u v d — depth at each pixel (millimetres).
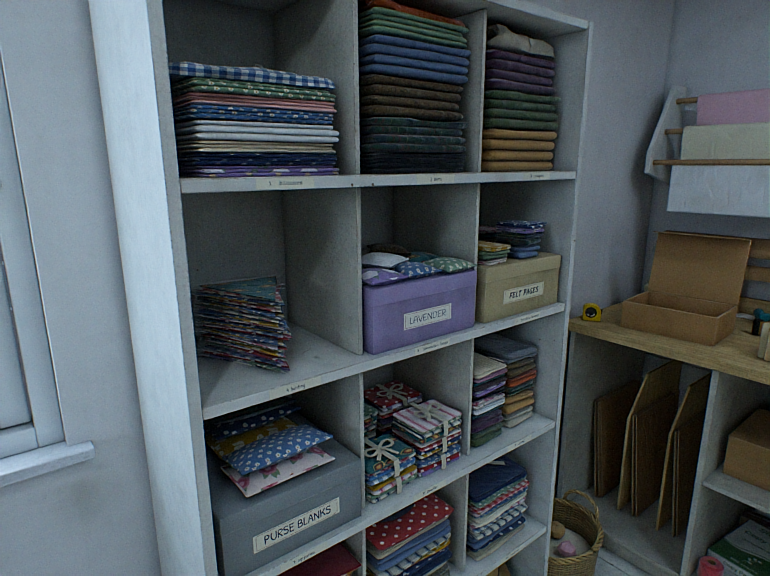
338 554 1101
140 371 985
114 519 1073
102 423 1023
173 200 693
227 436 1013
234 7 1005
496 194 1478
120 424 1045
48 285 923
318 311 1088
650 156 2030
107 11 777
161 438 930
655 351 1699
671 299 1936
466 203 1141
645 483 2102
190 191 708
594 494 2219
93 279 966
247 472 890
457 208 1165
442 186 1191
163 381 853
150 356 900
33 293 936
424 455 1177
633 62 1989
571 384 2010
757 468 1635
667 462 1928
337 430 1101
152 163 713
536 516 1543
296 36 993
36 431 981
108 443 1037
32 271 929
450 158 1048
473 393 1261
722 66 2007
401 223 1326
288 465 953
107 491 1053
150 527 1125
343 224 964
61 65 876
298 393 1222
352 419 1045
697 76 2080
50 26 857
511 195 1438
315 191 1024
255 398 831
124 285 1001
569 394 2020
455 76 1014
